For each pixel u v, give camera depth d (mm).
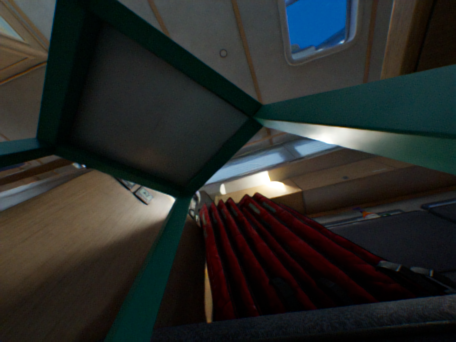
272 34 1059
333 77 1233
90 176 345
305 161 1340
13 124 1356
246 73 1192
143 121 320
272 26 1034
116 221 358
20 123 1353
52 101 261
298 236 401
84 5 193
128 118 315
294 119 131
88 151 350
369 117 69
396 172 1069
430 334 129
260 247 417
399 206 1154
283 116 157
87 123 318
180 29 1025
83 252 272
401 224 659
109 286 288
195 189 400
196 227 743
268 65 1167
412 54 212
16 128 1378
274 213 491
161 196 574
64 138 321
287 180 1334
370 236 649
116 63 259
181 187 426
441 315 139
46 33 1011
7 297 183
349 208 1254
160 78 275
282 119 154
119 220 366
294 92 1289
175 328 203
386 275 290
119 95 289
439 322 132
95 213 321
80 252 268
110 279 294
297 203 1271
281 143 1546
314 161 1334
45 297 210
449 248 527
